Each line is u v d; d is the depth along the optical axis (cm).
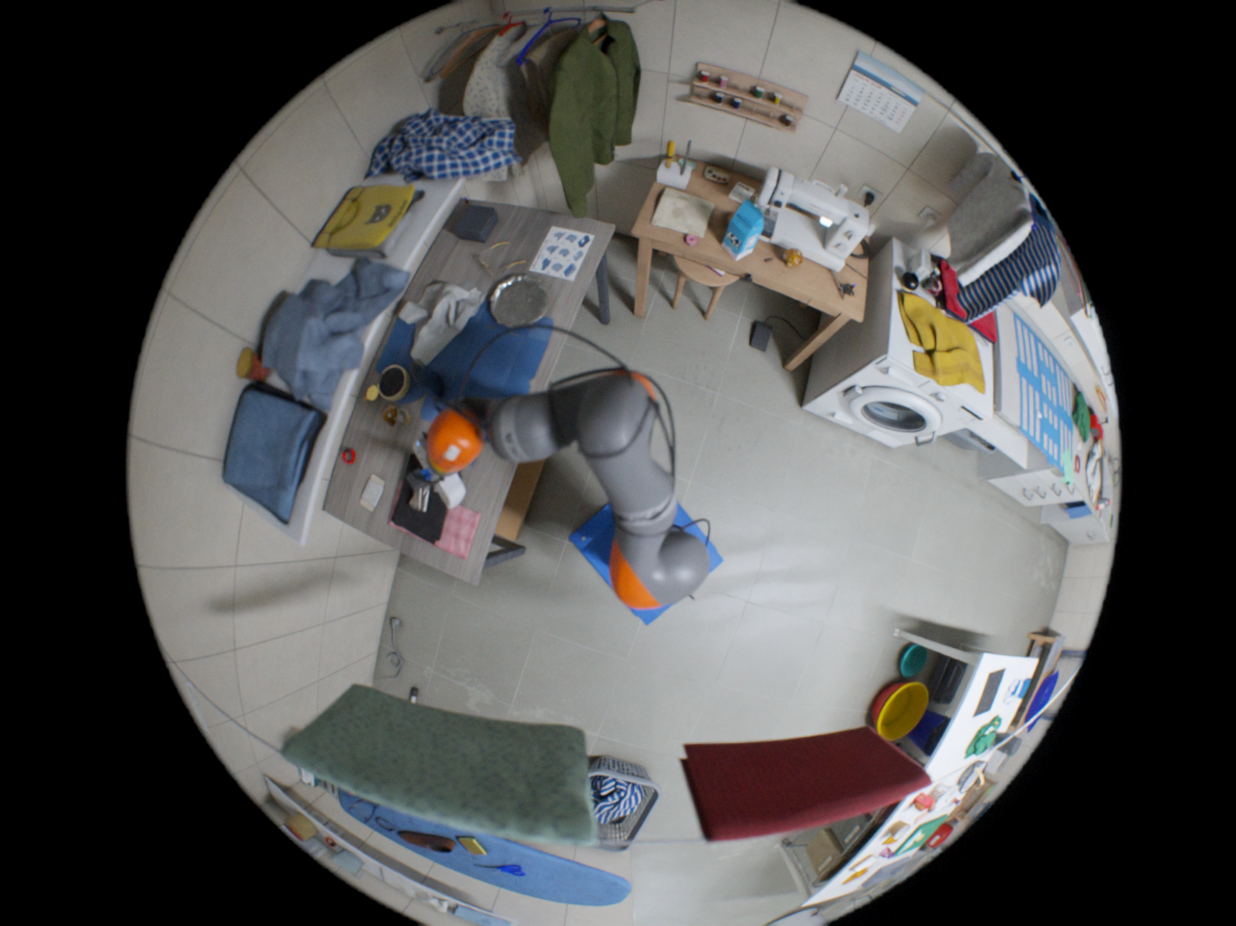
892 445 205.0
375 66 49.8
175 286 32.6
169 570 49.7
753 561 203.9
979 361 127.2
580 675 197.9
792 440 210.1
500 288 133.7
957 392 126.3
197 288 43.7
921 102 58.8
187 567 59.6
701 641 199.8
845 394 169.0
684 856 183.5
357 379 129.2
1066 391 123.0
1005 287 81.6
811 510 206.5
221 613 75.6
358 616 170.8
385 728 61.7
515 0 57.5
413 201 81.6
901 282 129.6
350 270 82.5
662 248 151.3
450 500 106.6
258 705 89.9
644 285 182.5
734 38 73.3
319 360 72.2
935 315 124.8
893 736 176.7
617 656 199.0
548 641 199.6
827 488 207.7
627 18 73.1
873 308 146.0
